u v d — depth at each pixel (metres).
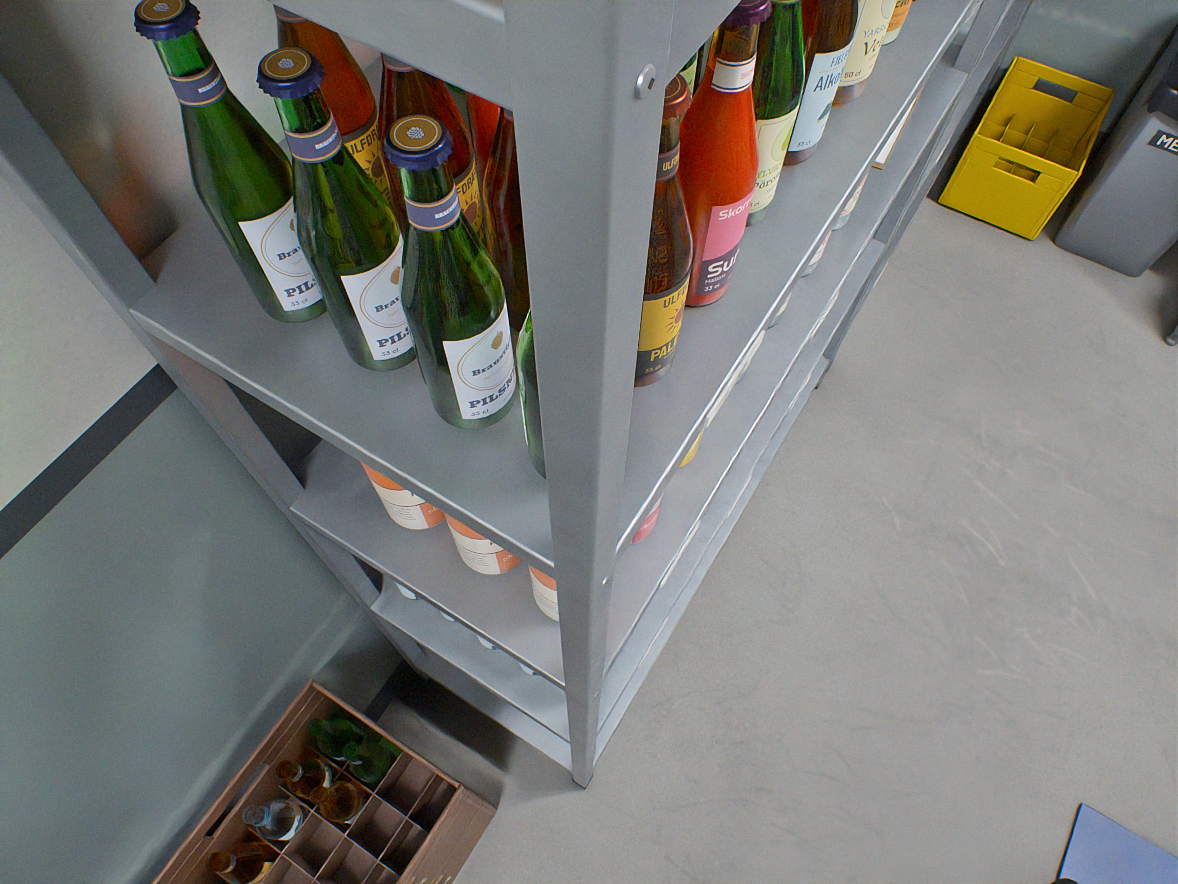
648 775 1.687
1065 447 2.073
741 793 1.673
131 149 0.586
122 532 0.770
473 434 0.551
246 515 0.935
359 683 1.525
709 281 0.572
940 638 1.833
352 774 1.399
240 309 0.598
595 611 0.550
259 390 0.569
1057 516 1.980
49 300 0.587
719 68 0.441
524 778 1.681
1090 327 2.256
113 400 0.683
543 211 0.226
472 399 0.511
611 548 0.480
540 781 1.679
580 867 1.604
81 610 0.772
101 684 0.853
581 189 0.210
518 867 1.603
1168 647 1.830
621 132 0.194
